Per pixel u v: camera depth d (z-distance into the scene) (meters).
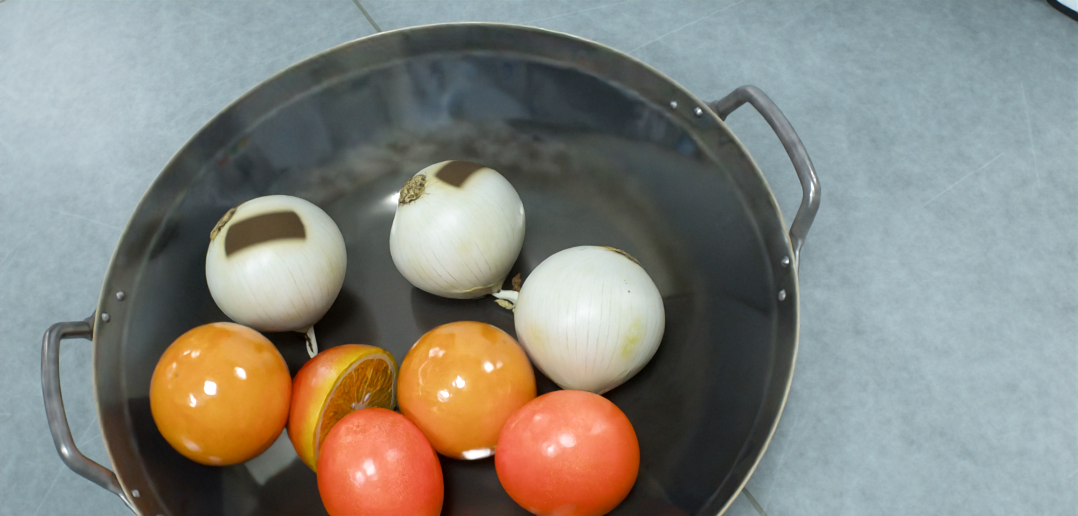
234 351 0.556
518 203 0.647
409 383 0.582
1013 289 0.657
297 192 0.699
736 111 0.747
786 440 0.618
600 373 0.592
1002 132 0.721
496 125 0.709
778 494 0.602
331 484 0.549
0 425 0.664
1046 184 0.696
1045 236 0.675
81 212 0.750
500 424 0.577
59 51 0.841
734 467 0.533
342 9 0.833
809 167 0.567
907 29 0.777
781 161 0.722
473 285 0.640
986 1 0.787
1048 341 0.635
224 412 0.545
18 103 0.814
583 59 0.675
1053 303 0.649
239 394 0.548
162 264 0.639
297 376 0.591
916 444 0.609
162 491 0.556
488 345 0.582
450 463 0.627
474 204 0.622
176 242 0.649
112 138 0.784
